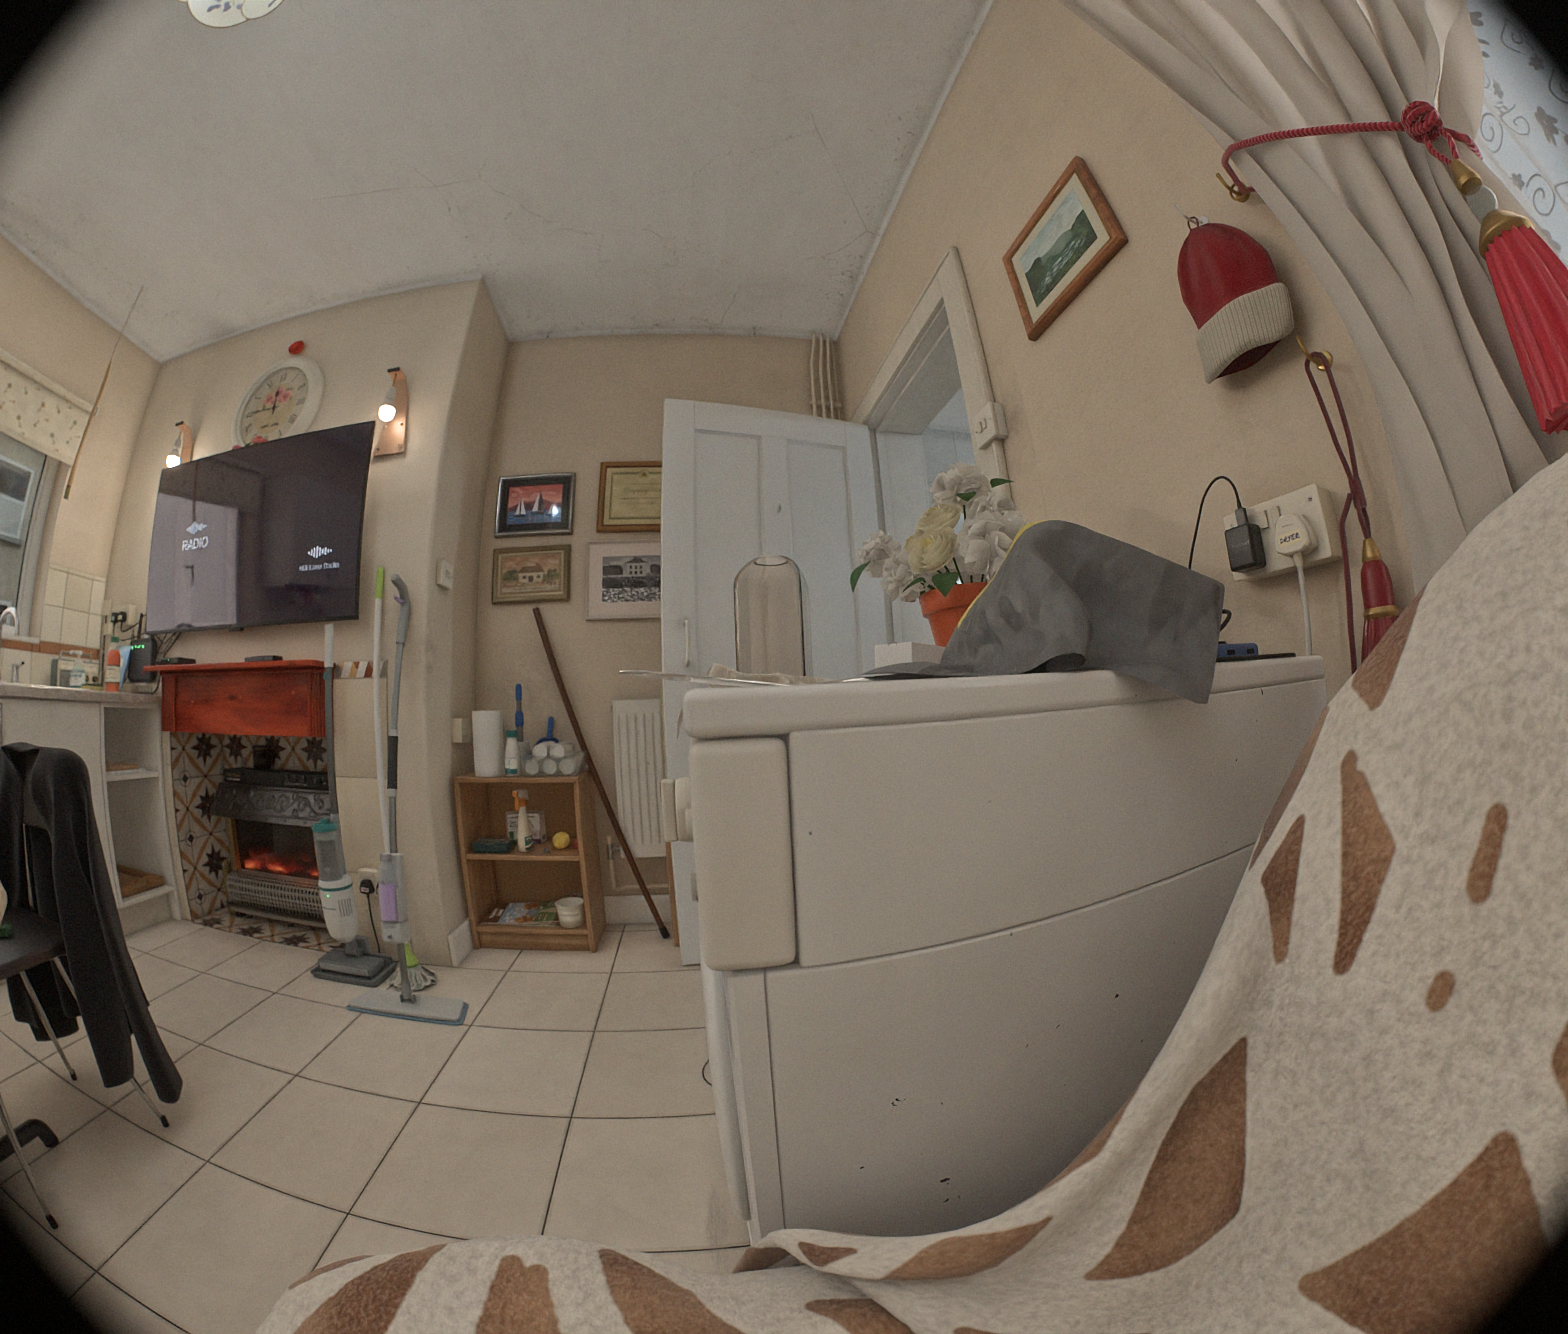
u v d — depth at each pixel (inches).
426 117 34.61
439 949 55.22
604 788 78.29
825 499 75.80
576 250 64.13
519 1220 20.04
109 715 44.57
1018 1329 3.81
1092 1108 11.41
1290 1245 2.80
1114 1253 4.33
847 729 11.20
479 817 69.60
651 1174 26.48
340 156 34.57
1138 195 22.52
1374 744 6.09
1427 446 8.77
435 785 59.48
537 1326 4.01
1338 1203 2.63
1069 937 11.69
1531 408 4.92
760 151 50.25
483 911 65.67
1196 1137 5.24
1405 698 5.71
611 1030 45.98
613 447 83.53
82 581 40.73
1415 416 8.89
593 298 75.82
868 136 47.88
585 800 70.37
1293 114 8.97
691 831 11.41
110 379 39.07
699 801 10.50
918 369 63.47
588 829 70.52
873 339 73.60
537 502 79.92
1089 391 31.96
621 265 69.11
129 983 15.13
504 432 80.34
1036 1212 5.11
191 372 52.40
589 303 76.90
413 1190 19.83
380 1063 32.79
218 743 59.62
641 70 36.34
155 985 28.36
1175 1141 5.36
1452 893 3.56
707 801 10.48
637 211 58.55
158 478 50.35
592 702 79.25
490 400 76.84
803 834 10.79
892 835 11.12
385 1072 31.76
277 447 51.59
